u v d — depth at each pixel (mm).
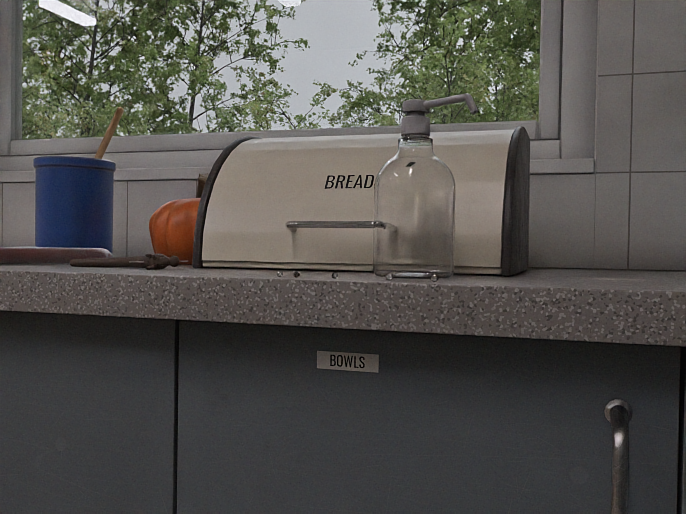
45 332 748
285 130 1477
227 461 685
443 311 578
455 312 575
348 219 825
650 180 1095
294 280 618
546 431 593
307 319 614
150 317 663
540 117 1318
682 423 568
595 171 1127
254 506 677
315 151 903
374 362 638
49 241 1110
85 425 735
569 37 1283
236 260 860
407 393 629
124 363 719
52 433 748
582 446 584
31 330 754
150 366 710
